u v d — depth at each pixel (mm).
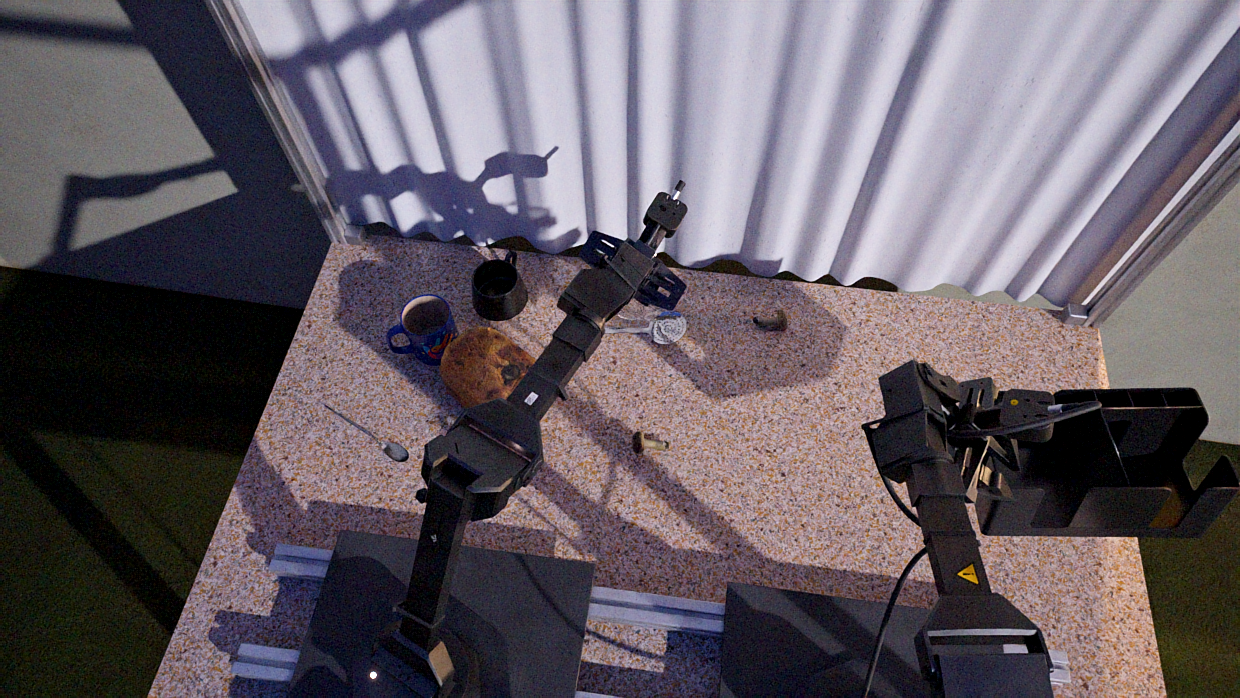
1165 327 1716
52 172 1904
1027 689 657
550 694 1068
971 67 1042
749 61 1084
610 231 1437
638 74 1118
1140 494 912
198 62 1512
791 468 1277
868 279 1741
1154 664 1132
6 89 1672
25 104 1704
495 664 1078
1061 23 971
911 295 1443
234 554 1208
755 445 1297
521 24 1062
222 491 2017
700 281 1458
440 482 810
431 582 869
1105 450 966
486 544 1216
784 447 1295
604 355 1380
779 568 1198
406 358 1377
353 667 1077
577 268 1472
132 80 1585
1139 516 947
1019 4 955
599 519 1235
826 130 1168
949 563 727
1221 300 1614
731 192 1318
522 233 1499
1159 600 1886
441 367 1262
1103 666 1131
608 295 948
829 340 1396
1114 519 956
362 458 1286
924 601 1174
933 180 1225
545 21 1067
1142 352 1806
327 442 1299
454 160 1306
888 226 1335
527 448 855
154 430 2100
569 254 1843
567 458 1286
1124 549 1213
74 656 1823
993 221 1294
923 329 1407
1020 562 1203
